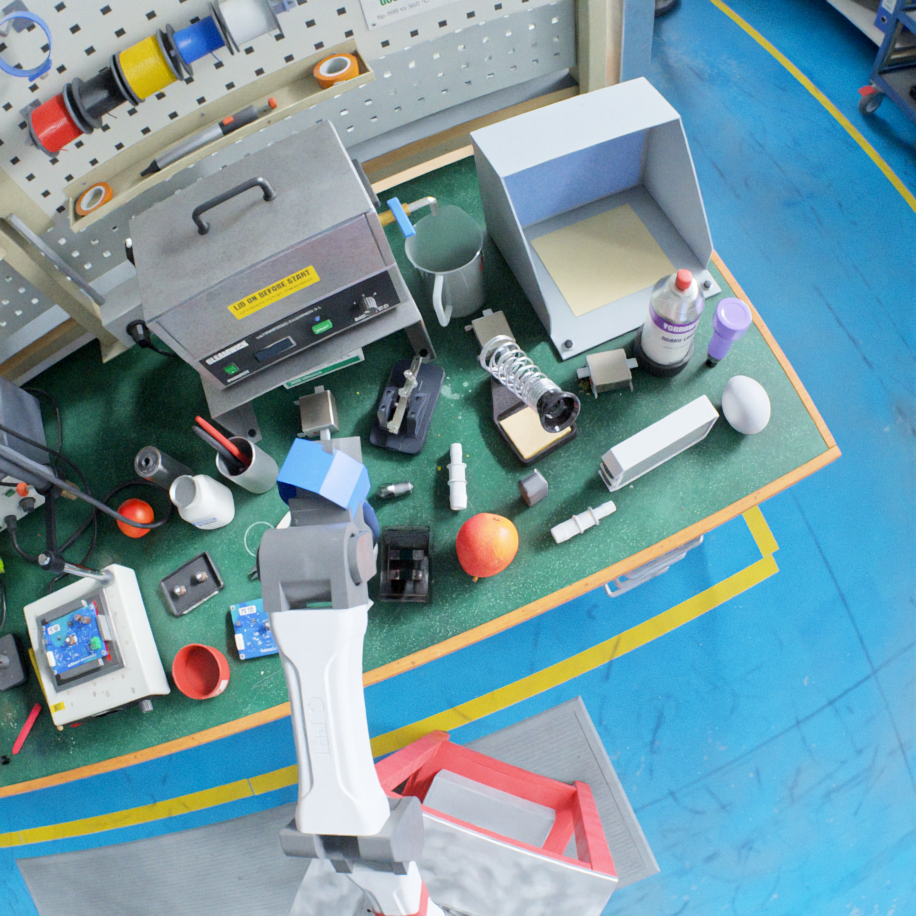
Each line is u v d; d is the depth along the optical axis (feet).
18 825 5.017
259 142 2.856
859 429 5.200
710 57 6.762
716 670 4.803
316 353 2.747
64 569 2.429
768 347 2.893
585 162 2.892
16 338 3.277
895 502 4.953
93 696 2.601
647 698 4.821
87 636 2.639
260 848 4.777
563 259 3.144
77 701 2.602
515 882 2.396
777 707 4.622
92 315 3.119
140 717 2.748
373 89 2.842
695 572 5.070
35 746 2.753
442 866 2.459
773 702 4.641
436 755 4.440
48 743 2.752
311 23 2.188
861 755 4.343
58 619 2.683
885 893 3.829
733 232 5.953
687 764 4.601
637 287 3.048
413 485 2.924
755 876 4.171
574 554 2.739
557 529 2.712
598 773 4.679
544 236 3.199
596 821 3.397
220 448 2.749
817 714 4.538
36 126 1.792
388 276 2.500
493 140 2.578
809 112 6.342
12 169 2.094
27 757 2.737
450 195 3.380
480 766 4.376
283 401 3.136
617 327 3.001
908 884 3.800
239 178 2.272
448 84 2.983
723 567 5.047
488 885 2.406
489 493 2.868
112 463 3.176
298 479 1.728
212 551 2.955
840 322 5.524
